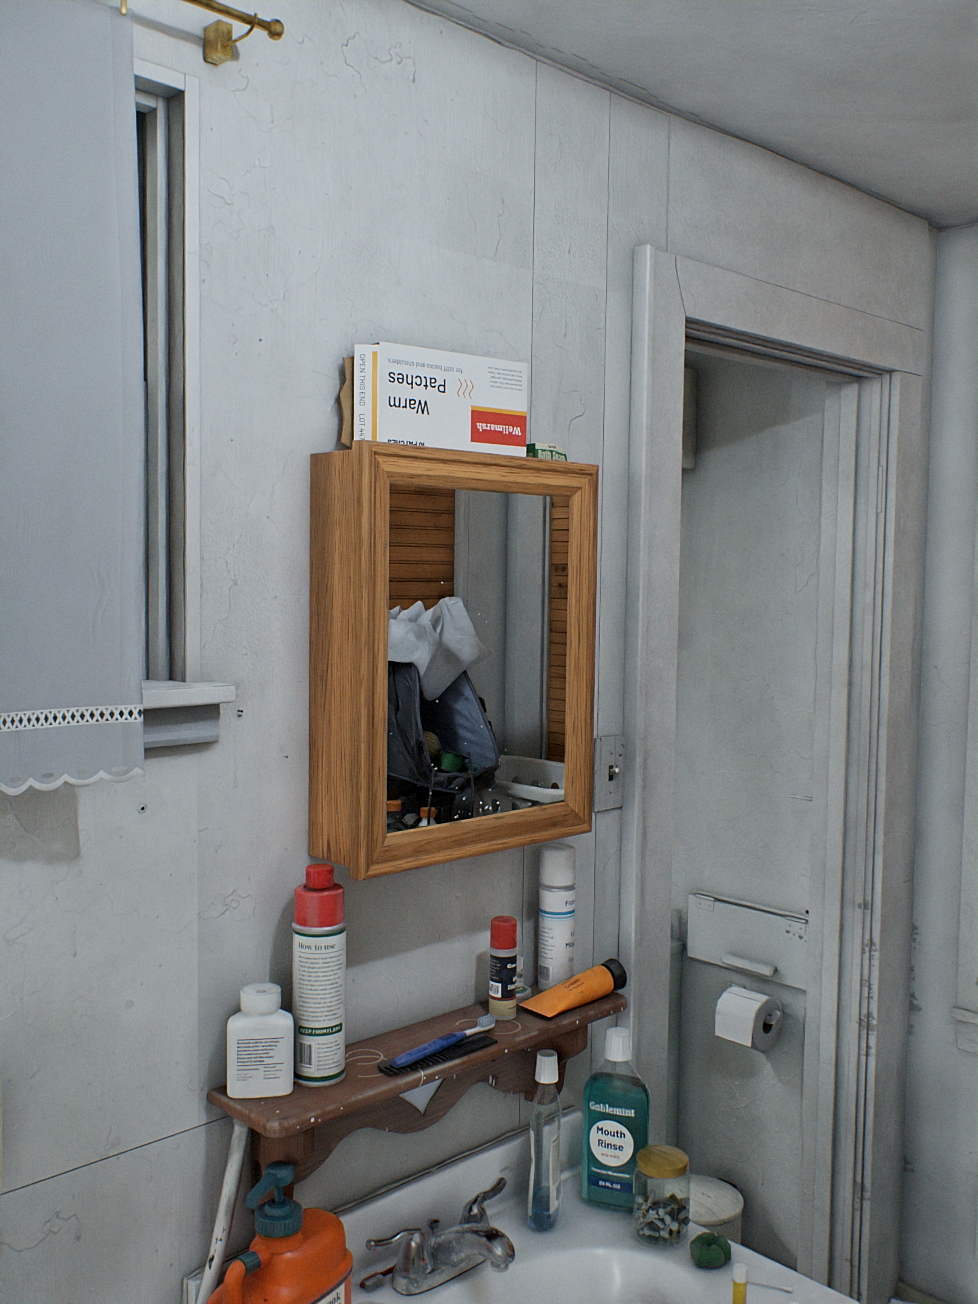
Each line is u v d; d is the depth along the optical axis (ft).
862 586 8.077
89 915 4.256
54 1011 4.186
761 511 8.963
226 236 4.480
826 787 8.320
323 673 4.778
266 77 4.559
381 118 4.941
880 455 7.953
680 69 5.654
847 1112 8.273
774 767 8.960
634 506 6.111
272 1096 4.553
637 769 6.164
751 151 6.610
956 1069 8.355
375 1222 5.155
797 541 8.757
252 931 4.730
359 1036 5.131
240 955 4.698
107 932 4.307
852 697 8.158
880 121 6.267
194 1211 4.619
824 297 7.184
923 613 8.404
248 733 4.666
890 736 8.041
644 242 6.125
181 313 4.401
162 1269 4.537
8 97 3.645
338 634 4.700
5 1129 4.090
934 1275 8.522
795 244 6.942
